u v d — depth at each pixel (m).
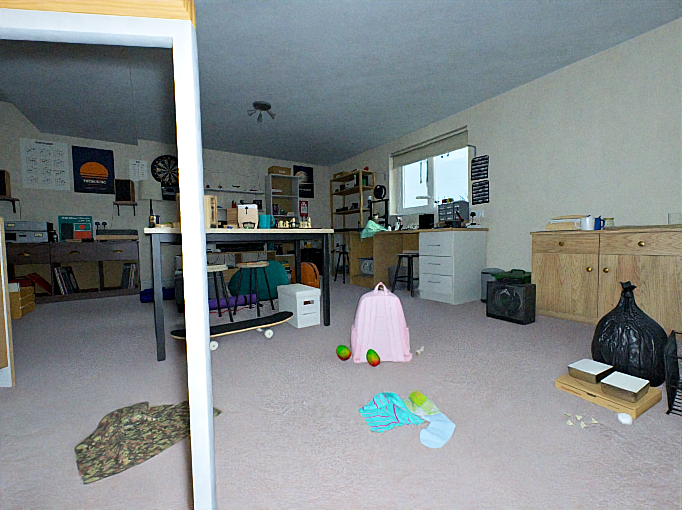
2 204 3.379
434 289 3.007
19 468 0.867
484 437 0.961
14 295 2.635
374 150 4.644
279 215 4.978
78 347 1.877
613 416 1.059
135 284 3.965
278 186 5.210
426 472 0.822
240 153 4.827
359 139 4.262
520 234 2.876
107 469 0.853
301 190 5.494
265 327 2.059
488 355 1.626
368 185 4.631
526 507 0.711
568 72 2.499
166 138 4.069
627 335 1.270
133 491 0.778
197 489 0.393
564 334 1.945
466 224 3.161
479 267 3.074
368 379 1.374
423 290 3.206
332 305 2.941
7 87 2.518
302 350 1.752
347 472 0.828
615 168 2.275
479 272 3.077
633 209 2.201
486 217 3.157
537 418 1.056
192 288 0.381
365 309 1.550
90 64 2.219
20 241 3.179
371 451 0.908
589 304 2.123
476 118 3.204
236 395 1.254
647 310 1.876
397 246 4.057
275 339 1.959
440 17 1.932
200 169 0.387
